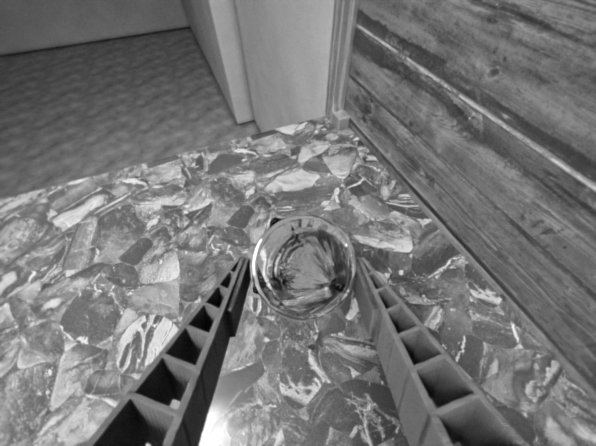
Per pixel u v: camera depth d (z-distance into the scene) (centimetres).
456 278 35.7
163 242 39.3
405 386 6.1
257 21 103.5
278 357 30.3
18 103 194.3
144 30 263.1
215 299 8.7
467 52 27.7
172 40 257.9
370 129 48.4
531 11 21.9
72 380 29.1
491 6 24.4
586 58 19.8
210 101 194.6
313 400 27.9
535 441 25.9
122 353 30.7
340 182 46.2
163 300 34.2
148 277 36.1
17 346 31.2
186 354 7.1
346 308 33.5
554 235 25.8
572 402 27.7
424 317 32.8
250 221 41.5
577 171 22.5
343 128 54.9
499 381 28.8
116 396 28.3
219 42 136.2
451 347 30.8
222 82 177.8
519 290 31.2
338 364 29.8
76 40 249.5
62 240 39.7
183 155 50.6
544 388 28.4
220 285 8.8
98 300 34.3
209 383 6.4
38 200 44.3
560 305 27.5
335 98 51.9
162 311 33.4
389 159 46.1
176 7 259.4
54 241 39.6
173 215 42.3
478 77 27.5
